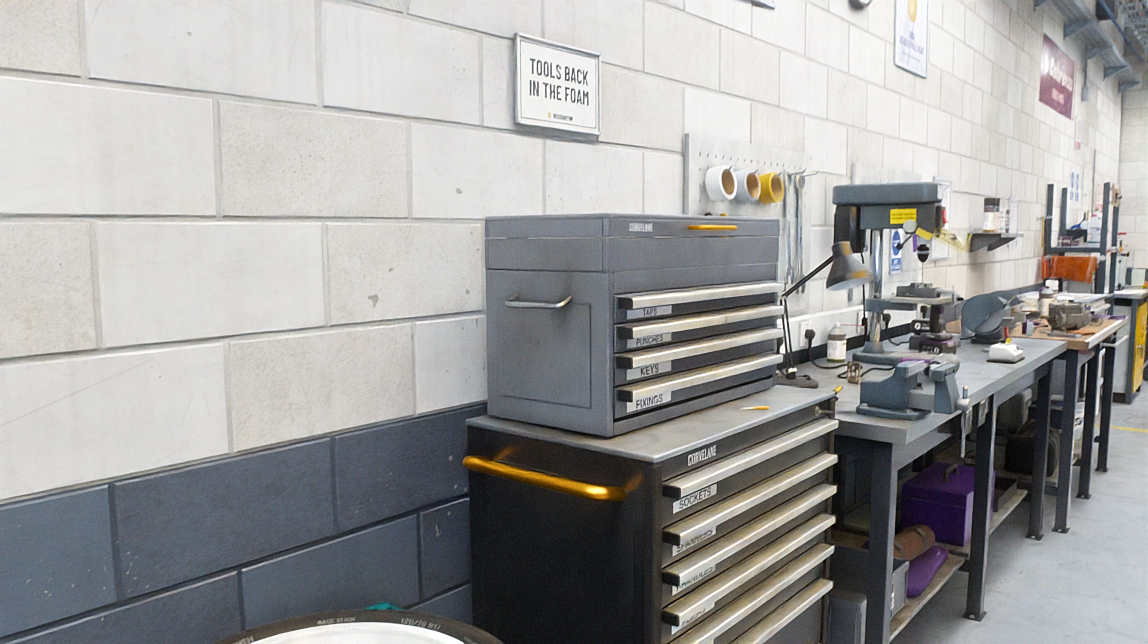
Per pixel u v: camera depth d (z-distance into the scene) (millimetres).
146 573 1317
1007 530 3852
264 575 1479
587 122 2066
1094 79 7782
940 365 2133
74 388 1218
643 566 1480
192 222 1342
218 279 1379
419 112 1677
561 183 2021
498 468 1572
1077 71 7078
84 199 1211
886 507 2110
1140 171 9235
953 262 4539
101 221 1234
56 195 1181
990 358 3075
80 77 1196
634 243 1580
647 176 2291
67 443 1215
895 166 3754
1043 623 2911
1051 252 6626
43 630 1205
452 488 1814
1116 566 3399
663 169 2348
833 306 3318
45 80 1161
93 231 1227
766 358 1961
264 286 1444
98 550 1258
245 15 1381
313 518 1551
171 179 1308
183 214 1327
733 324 1885
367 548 1650
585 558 1563
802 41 2962
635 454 1464
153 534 1322
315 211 1511
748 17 2657
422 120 1689
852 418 2146
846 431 2125
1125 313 6635
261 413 1456
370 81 1582
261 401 1454
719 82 2551
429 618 1386
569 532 1583
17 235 1146
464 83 1764
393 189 1642
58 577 1215
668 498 1486
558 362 1616
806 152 3040
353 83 1553
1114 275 6569
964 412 2091
